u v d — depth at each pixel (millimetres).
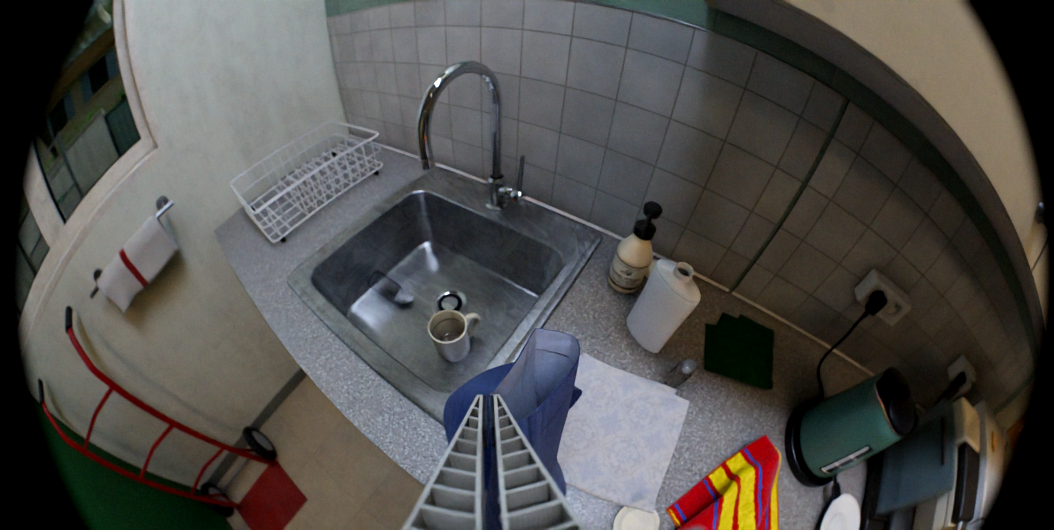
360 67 735
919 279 289
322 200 708
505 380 187
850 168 313
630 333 541
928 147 181
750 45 308
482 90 615
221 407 825
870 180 296
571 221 721
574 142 596
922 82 55
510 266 782
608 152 572
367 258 724
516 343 515
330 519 869
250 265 579
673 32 358
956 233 185
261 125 677
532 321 544
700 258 609
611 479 376
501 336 713
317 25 642
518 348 508
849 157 305
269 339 1022
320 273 608
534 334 283
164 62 268
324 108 856
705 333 545
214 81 454
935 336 285
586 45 445
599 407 448
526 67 529
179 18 227
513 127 645
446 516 67
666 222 603
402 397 440
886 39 60
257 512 772
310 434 1100
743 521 292
